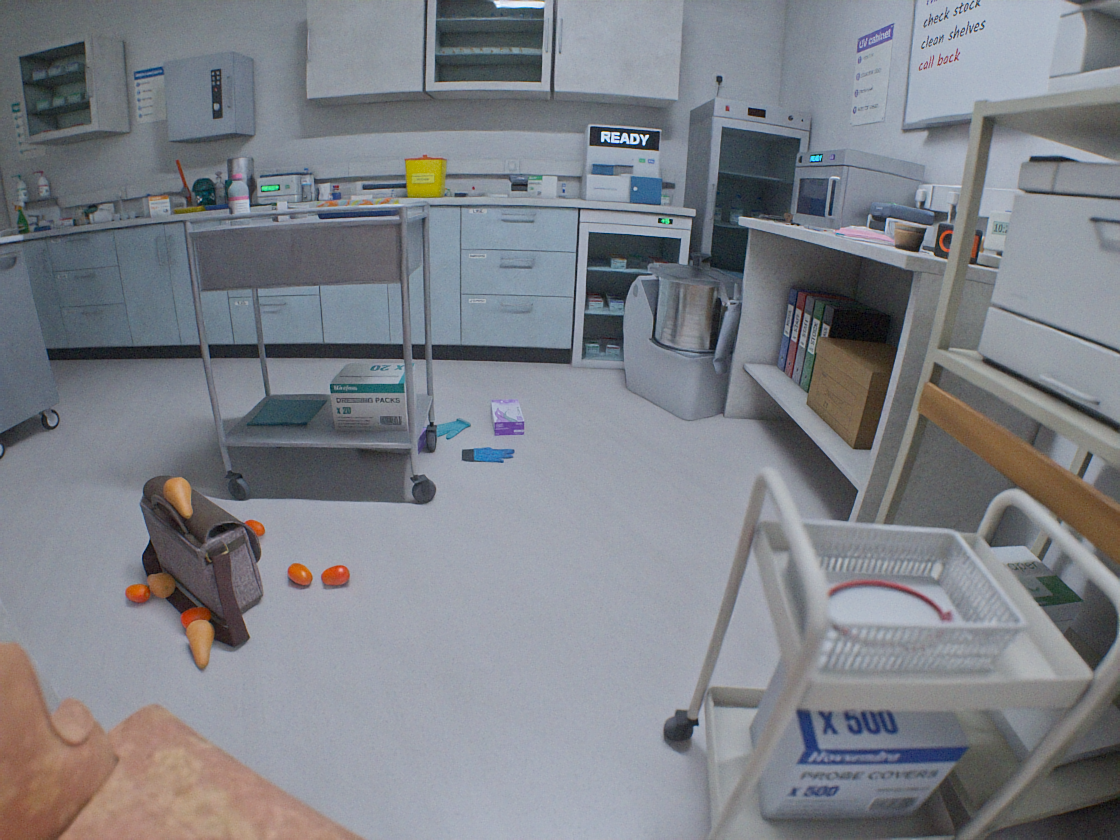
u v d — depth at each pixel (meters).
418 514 1.668
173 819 0.433
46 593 1.156
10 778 0.346
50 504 1.531
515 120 2.986
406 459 1.989
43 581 1.194
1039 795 0.641
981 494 1.278
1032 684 0.450
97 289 2.791
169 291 2.815
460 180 3.141
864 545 0.738
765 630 1.246
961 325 1.081
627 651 1.192
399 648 1.167
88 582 1.222
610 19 2.458
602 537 1.600
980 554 0.690
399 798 0.832
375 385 1.635
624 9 2.432
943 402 0.846
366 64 2.553
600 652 1.188
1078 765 0.675
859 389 1.546
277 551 1.447
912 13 1.561
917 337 1.098
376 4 2.410
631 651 1.192
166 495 1.111
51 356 3.035
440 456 2.022
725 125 2.484
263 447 2.020
